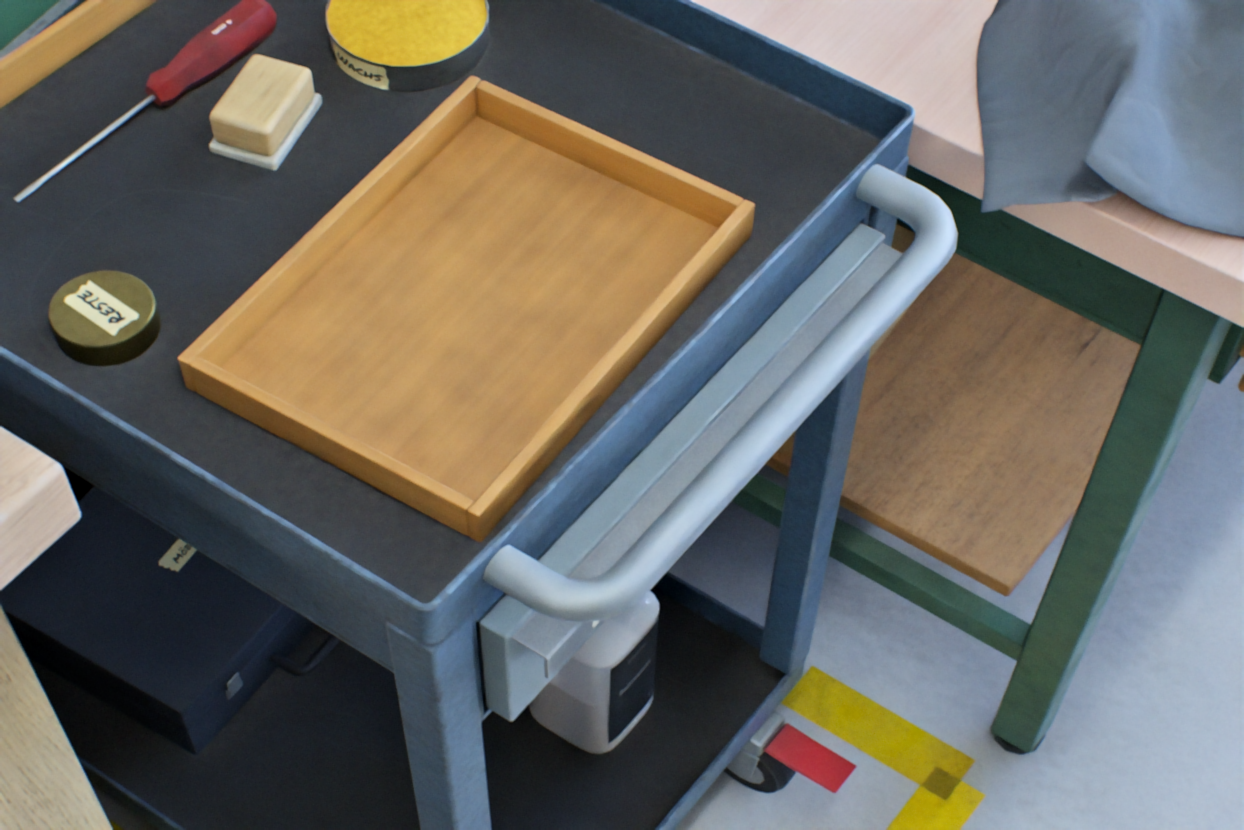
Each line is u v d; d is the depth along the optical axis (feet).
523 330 3.672
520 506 3.478
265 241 3.796
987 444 6.035
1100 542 5.104
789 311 3.868
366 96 4.005
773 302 3.820
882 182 3.789
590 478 3.495
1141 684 6.291
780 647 5.586
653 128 3.967
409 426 3.551
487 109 3.925
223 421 3.568
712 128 3.969
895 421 6.077
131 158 3.907
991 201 4.084
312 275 3.731
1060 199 4.040
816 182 3.895
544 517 3.417
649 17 4.107
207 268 3.759
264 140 3.834
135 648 5.521
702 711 5.744
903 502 5.917
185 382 3.581
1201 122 4.226
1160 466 4.819
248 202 3.849
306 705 5.739
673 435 3.706
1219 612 6.437
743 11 4.410
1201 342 4.360
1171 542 6.580
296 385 3.597
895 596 6.455
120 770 5.621
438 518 3.439
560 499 3.432
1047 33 4.225
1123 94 4.002
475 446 3.530
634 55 4.076
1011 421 6.082
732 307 3.606
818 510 4.943
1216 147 4.188
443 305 3.701
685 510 3.379
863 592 6.461
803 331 3.858
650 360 3.654
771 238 3.816
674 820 5.497
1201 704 6.255
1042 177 4.112
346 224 3.741
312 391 3.590
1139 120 4.020
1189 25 4.302
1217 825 6.033
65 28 3.970
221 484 3.367
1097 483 4.935
